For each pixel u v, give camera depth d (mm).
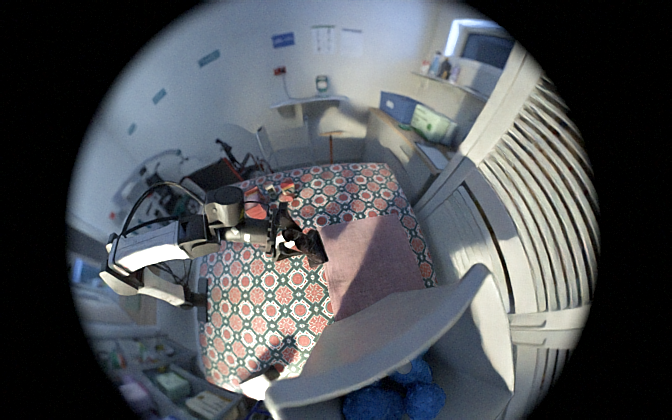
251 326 346
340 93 921
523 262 159
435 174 566
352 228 498
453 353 145
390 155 1012
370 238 480
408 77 679
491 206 287
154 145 568
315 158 1720
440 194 567
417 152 654
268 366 282
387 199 559
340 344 161
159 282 160
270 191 536
